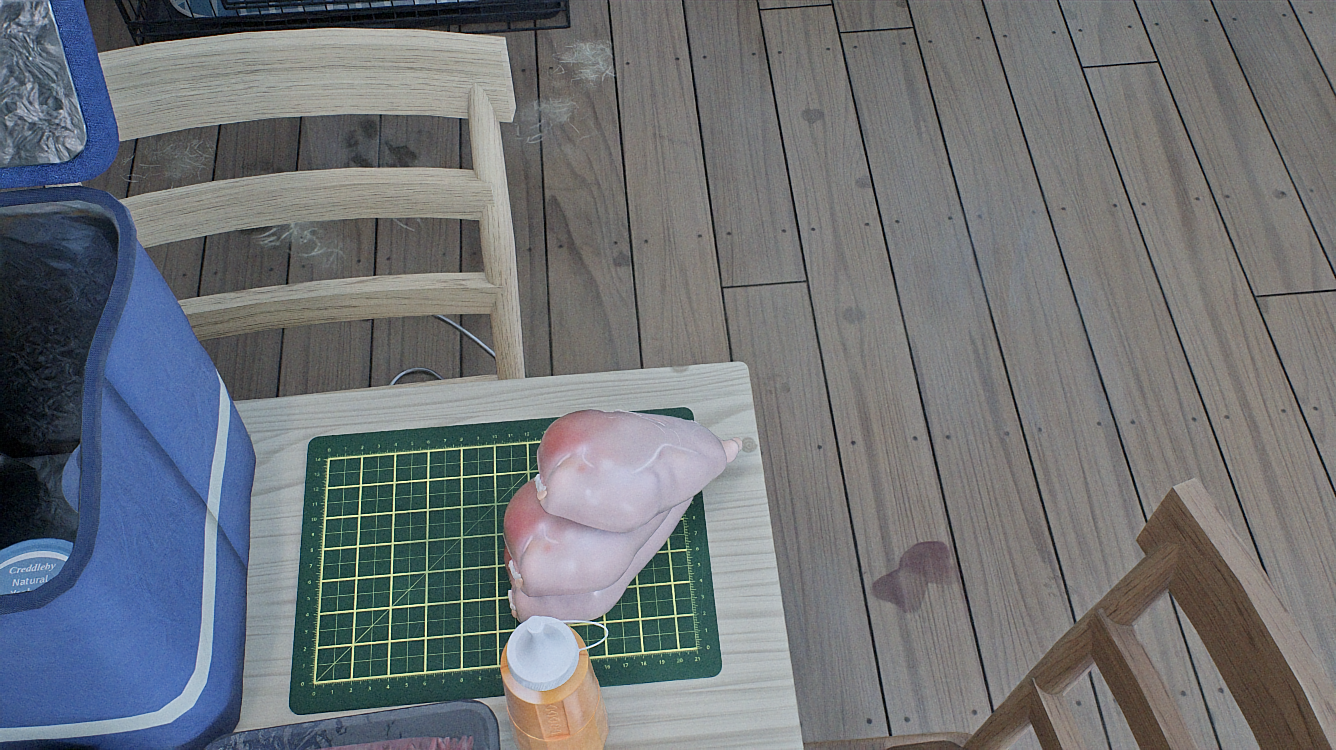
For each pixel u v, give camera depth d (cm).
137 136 111.0
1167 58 227.3
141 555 73.1
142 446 76.2
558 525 86.5
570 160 215.8
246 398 191.3
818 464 184.7
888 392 191.0
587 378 103.8
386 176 116.1
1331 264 203.0
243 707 89.6
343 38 106.1
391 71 108.1
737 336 196.6
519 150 217.1
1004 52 228.5
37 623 66.7
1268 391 190.7
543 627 71.6
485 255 122.3
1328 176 212.5
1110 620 93.2
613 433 87.0
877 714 165.3
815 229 207.6
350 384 192.5
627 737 88.2
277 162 215.9
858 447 186.1
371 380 192.8
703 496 98.0
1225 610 82.4
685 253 205.2
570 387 103.3
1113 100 222.1
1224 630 83.2
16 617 65.8
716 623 92.2
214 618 84.4
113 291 73.8
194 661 79.9
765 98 223.1
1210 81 224.2
